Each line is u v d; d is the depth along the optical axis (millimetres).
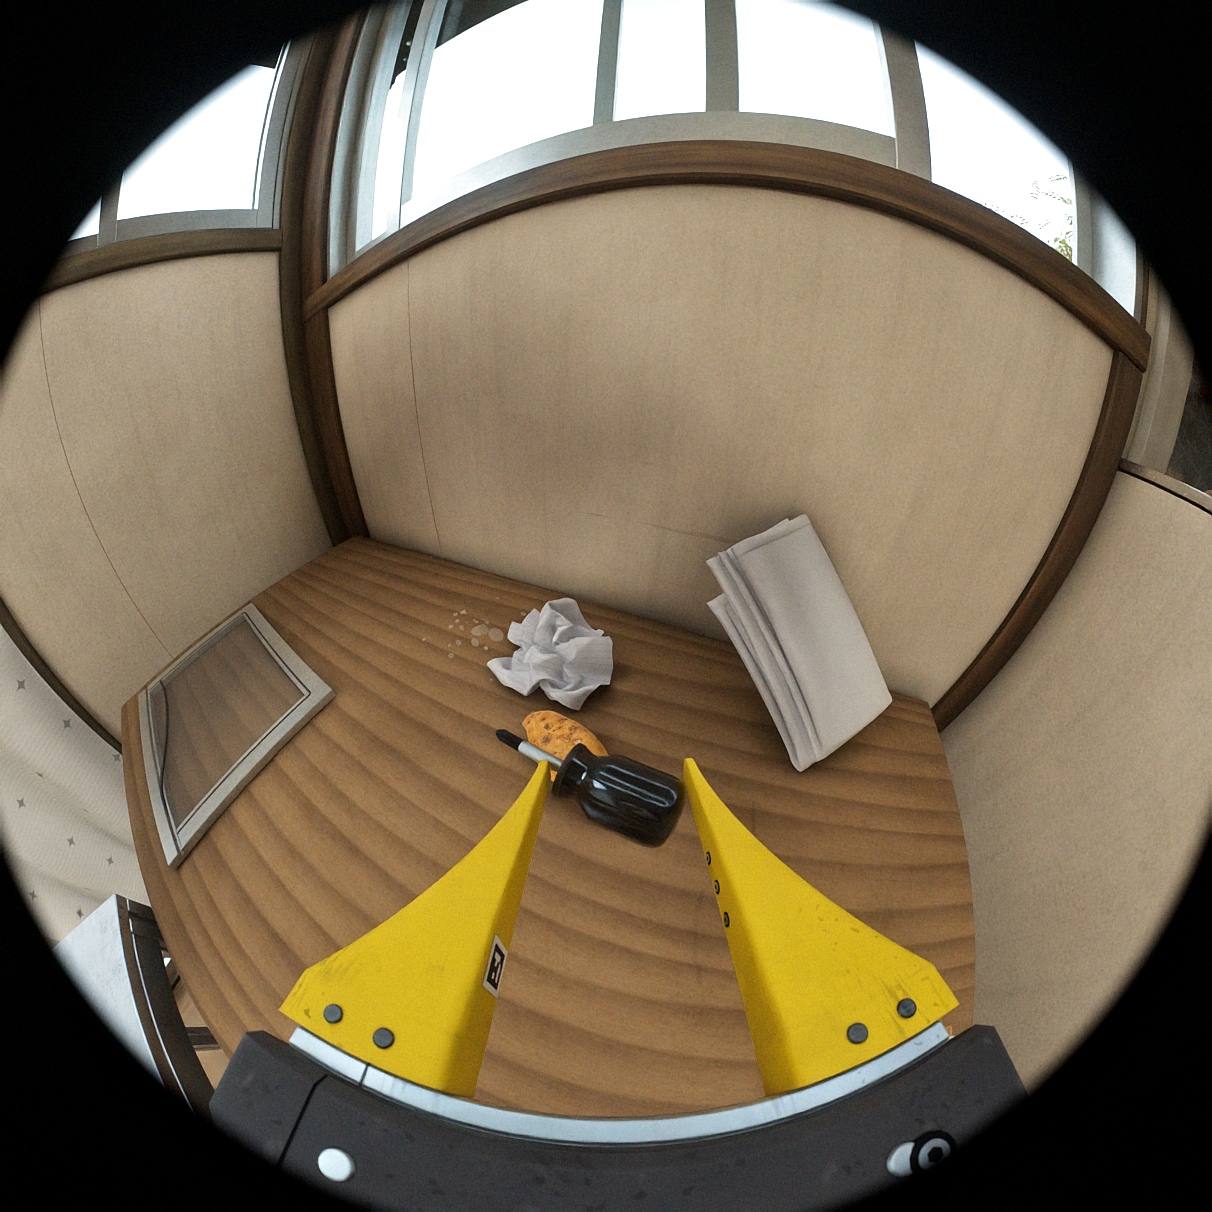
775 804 241
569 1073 75
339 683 317
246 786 187
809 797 242
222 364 250
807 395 233
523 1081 66
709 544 367
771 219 141
